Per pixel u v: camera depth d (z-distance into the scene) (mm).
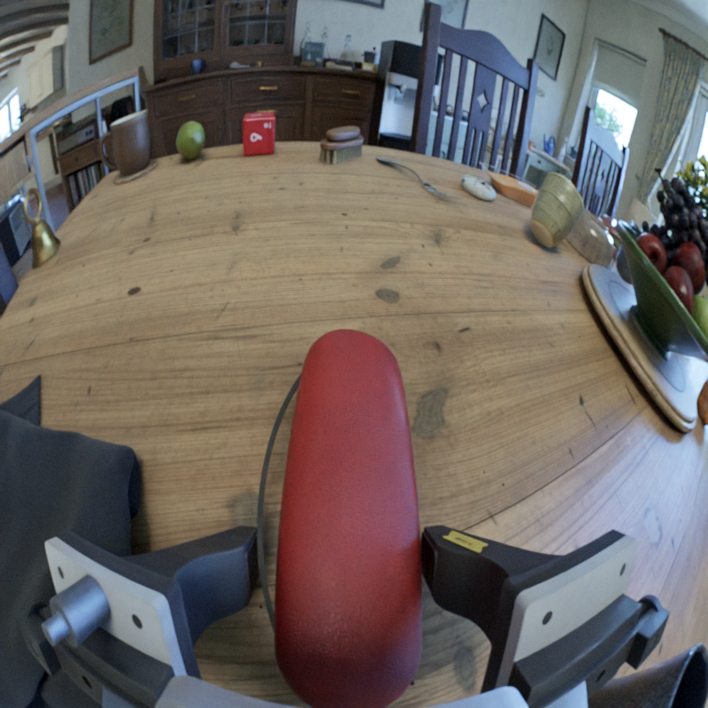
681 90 629
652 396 219
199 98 1333
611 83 1505
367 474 111
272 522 130
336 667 69
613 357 266
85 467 96
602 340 282
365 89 1597
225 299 218
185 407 157
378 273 267
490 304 270
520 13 1515
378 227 325
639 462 175
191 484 132
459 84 575
